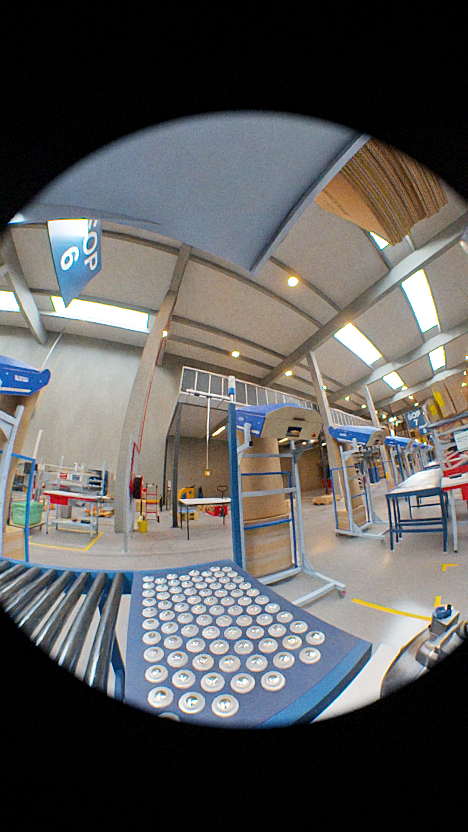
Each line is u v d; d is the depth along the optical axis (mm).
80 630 155
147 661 146
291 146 84
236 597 429
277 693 101
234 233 223
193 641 223
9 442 690
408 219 149
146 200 142
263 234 226
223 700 87
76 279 338
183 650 197
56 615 157
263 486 2113
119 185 105
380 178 101
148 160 84
